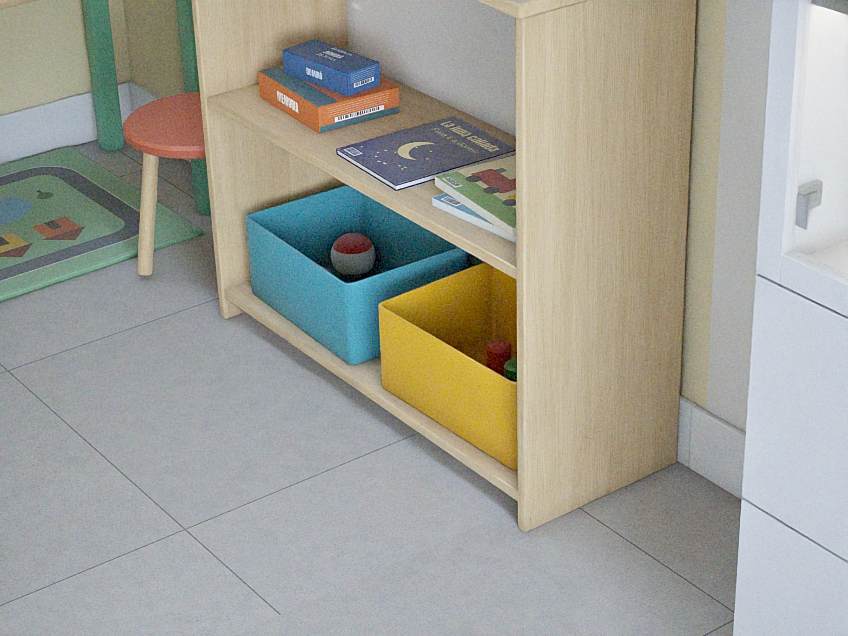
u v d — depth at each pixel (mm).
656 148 2561
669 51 2505
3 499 2817
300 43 3176
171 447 2932
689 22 2507
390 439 2934
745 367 2674
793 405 1972
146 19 3903
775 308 1948
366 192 2776
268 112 3034
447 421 2830
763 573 2100
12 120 3904
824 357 1910
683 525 2704
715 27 2509
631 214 2580
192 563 2657
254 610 2557
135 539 2714
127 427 2989
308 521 2741
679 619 2511
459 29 2952
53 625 2540
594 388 2670
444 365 2786
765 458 2036
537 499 2686
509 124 2921
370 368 3013
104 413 3030
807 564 2033
